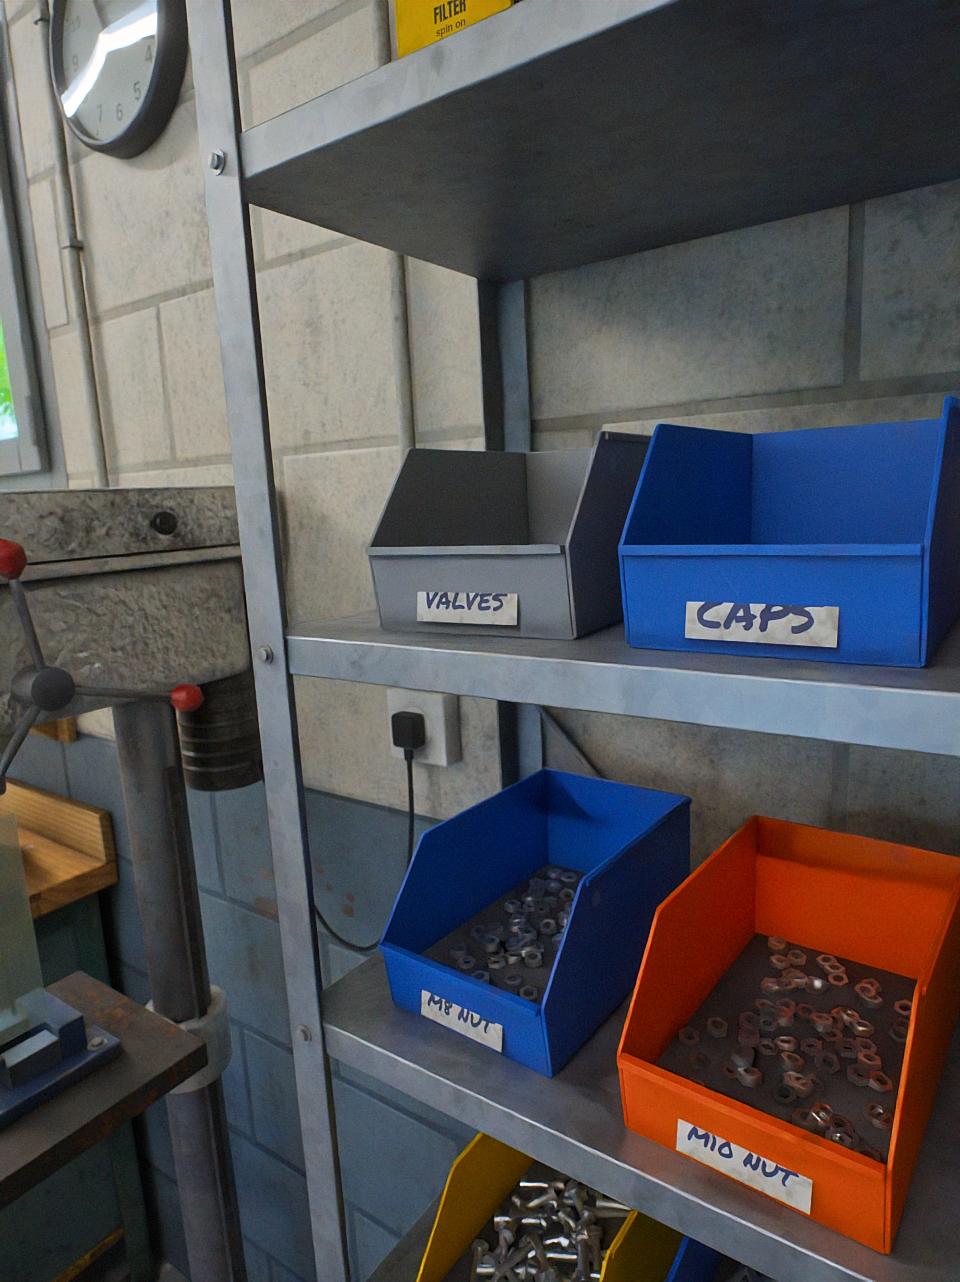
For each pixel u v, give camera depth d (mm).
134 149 1051
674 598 423
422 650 482
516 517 708
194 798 1261
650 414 728
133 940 1459
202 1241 1082
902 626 363
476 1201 710
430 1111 1068
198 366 1075
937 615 386
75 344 1235
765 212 608
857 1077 484
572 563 465
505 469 687
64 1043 876
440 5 491
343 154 470
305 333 953
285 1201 1318
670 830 657
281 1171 1309
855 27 363
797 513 595
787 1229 417
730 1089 486
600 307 736
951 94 432
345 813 1062
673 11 344
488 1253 683
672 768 775
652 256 700
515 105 421
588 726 822
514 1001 525
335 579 995
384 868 1037
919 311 594
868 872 592
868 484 564
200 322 1057
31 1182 764
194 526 914
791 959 610
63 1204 1424
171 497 888
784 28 361
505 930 670
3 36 1202
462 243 647
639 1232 639
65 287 1226
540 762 855
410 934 631
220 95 493
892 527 560
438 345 846
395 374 861
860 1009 553
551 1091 523
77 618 824
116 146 1043
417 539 582
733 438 568
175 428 1126
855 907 602
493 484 671
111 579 855
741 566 396
